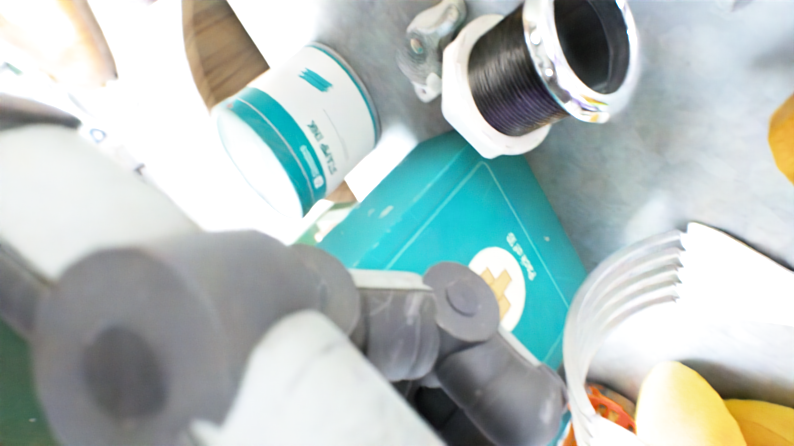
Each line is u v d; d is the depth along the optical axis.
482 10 0.237
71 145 0.069
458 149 0.260
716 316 0.256
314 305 0.078
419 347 0.118
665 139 0.213
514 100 0.189
